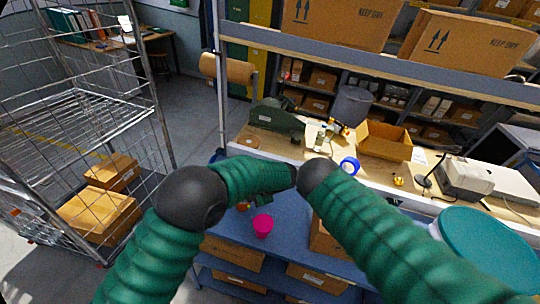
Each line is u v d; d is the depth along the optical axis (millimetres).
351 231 197
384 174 1356
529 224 1214
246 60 3122
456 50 692
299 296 1079
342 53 738
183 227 253
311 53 764
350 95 2655
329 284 1046
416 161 1511
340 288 1032
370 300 1114
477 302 120
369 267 172
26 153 2174
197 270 1586
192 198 248
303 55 776
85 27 2586
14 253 1517
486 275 135
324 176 284
